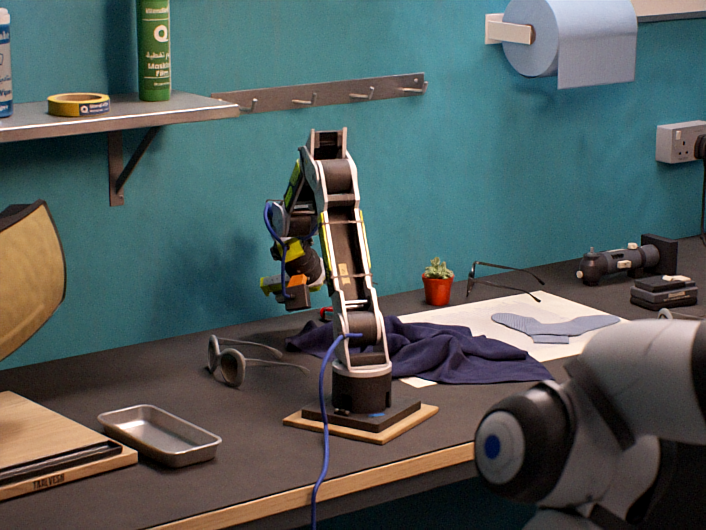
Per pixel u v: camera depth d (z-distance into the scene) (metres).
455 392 2.857
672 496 3.643
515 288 3.392
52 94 2.926
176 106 2.872
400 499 3.608
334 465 2.525
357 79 3.311
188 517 2.337
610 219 3.823
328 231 2.741
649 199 3.887
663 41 3.810
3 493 2.375
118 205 3.045
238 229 3.217
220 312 3.230
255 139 3.199
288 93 3.218
